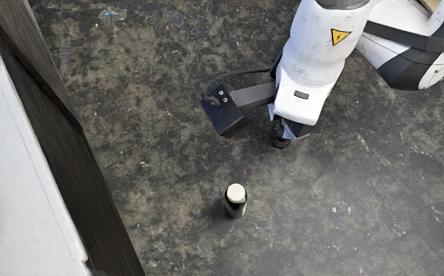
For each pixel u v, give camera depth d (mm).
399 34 559
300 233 798
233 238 800
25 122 713
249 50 942
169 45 954
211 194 831
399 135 859
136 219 819
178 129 882
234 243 796
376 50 591
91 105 908
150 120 891
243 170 846
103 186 1569
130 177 849
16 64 1087
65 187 912
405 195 816
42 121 1036
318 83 626
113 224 1275
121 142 876
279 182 834
